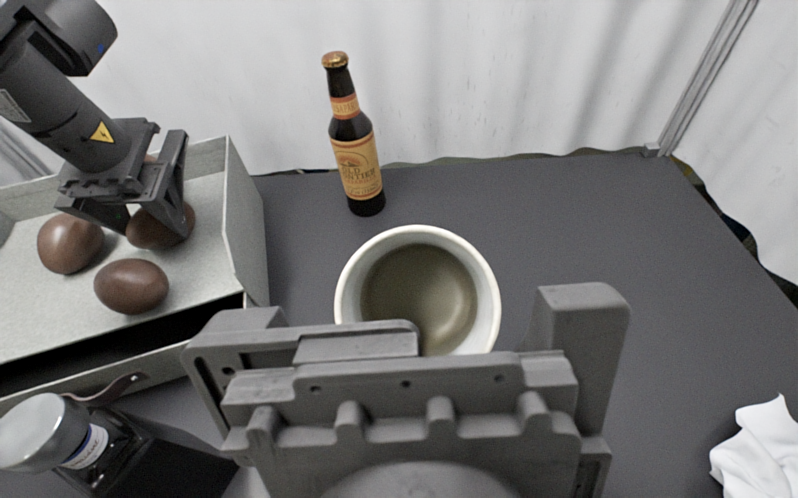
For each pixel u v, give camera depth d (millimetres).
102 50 319
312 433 80
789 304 400
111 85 549
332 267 494
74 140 310
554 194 554
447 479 75
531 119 583
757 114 448
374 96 547
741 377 353
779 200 432
